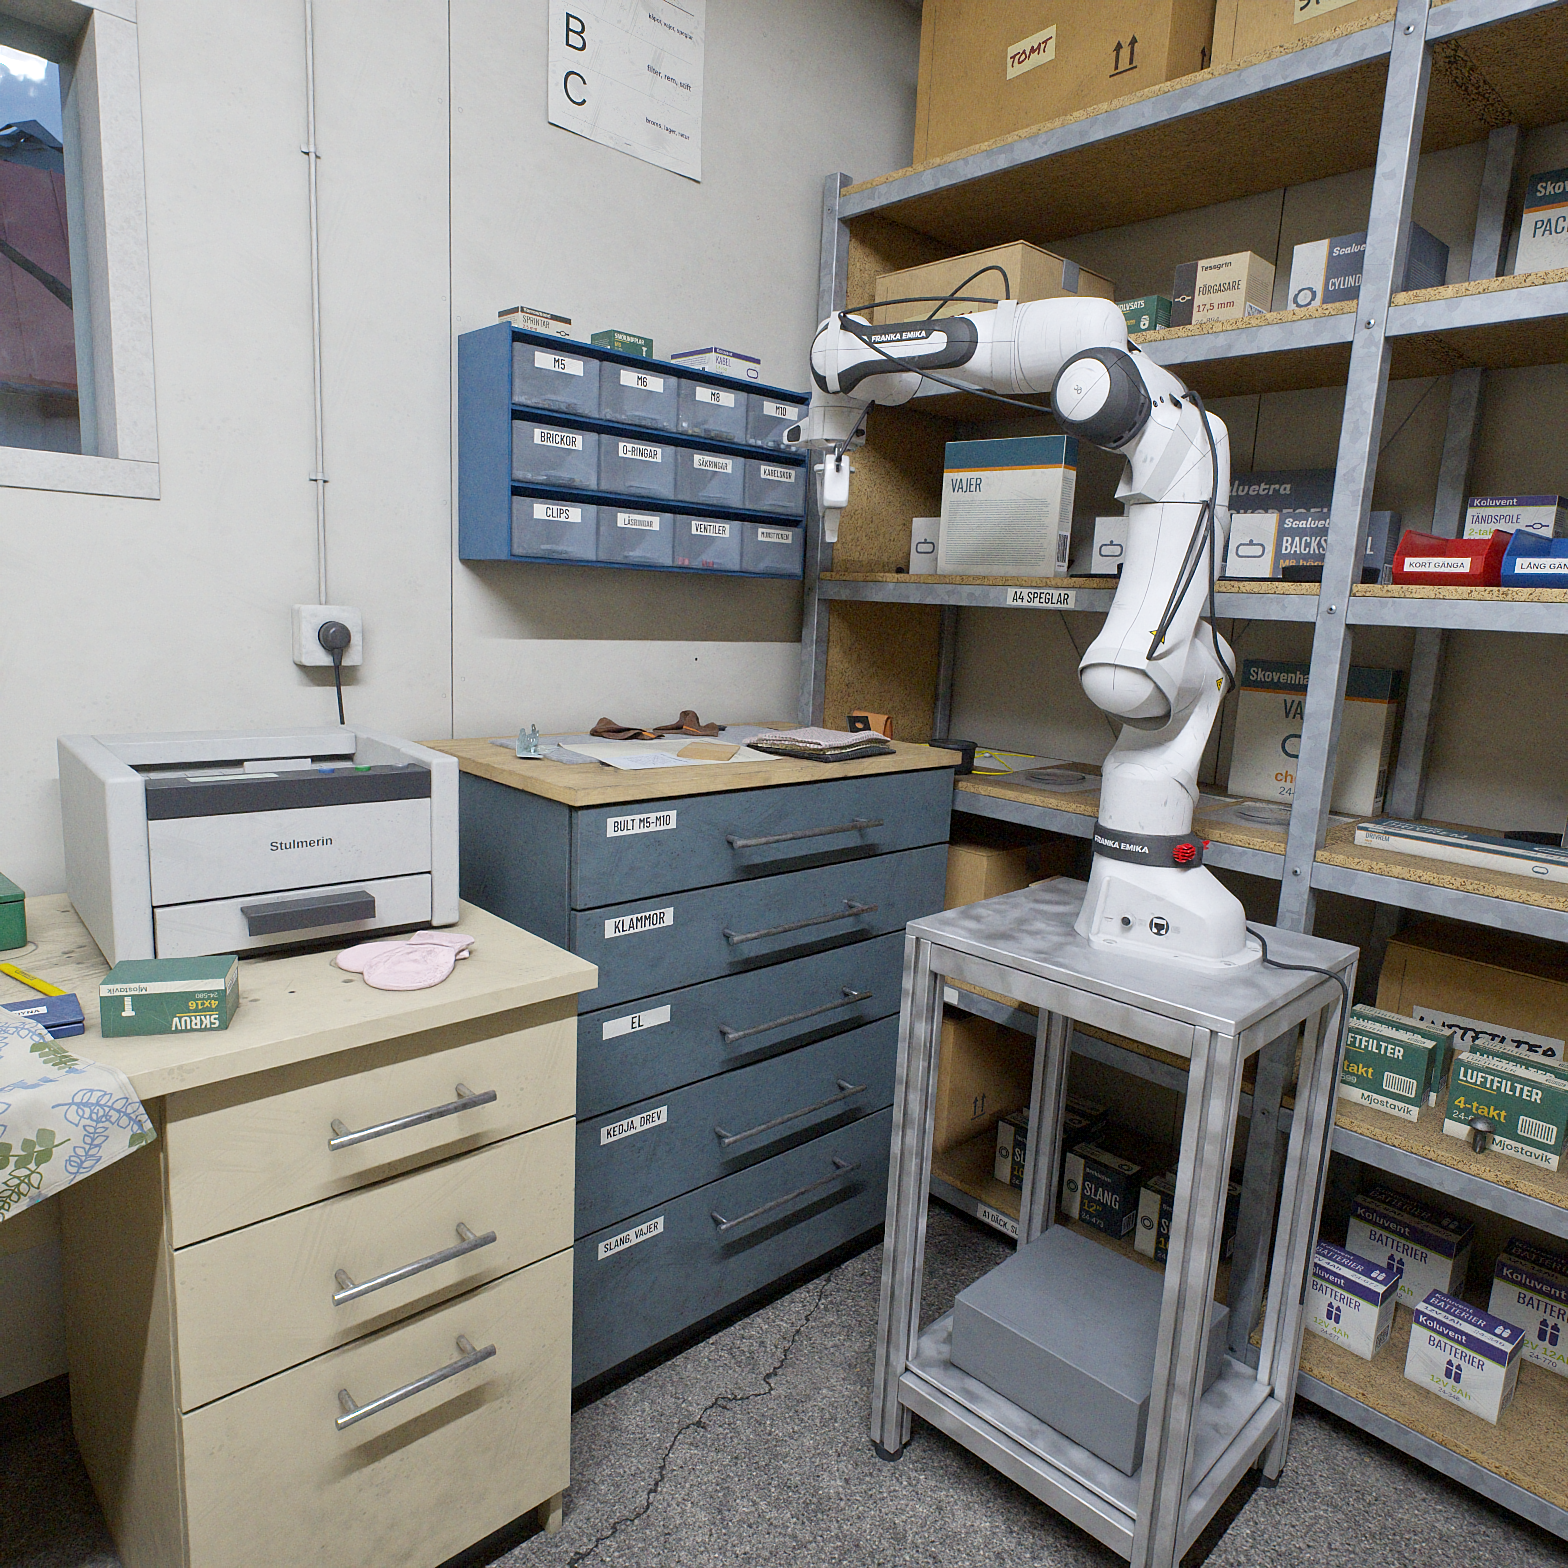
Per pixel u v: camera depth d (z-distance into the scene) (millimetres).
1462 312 1302
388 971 1129
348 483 1550
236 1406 1020
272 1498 1060
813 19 1987
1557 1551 1395
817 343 1477
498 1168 1180
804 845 1631
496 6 1587
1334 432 1849
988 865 1987
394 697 1646
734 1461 1473
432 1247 1139
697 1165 1582
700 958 1522
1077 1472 1293
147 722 1422
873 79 2110
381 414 1566
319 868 1193
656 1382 1613
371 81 1486
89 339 1409
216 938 1132
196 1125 955
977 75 1828
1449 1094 1440
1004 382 1385
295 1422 1064
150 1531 1129
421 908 1274
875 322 2073
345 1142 1007
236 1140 981
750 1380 1627
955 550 1982
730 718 2117
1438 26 1295
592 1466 1453
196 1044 953
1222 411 1985
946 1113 2068
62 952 1161
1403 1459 1536
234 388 1430
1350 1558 1368
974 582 1858
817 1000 1707
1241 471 1969
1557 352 1537
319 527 1522
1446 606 1340
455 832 1288
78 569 1343
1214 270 1558
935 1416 1414
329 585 1554
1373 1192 1764
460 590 1692
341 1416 1056
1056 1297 1460
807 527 2177
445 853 1284
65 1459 1421
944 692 2456
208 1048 947
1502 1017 1532
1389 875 1416
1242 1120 2070
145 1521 1144
